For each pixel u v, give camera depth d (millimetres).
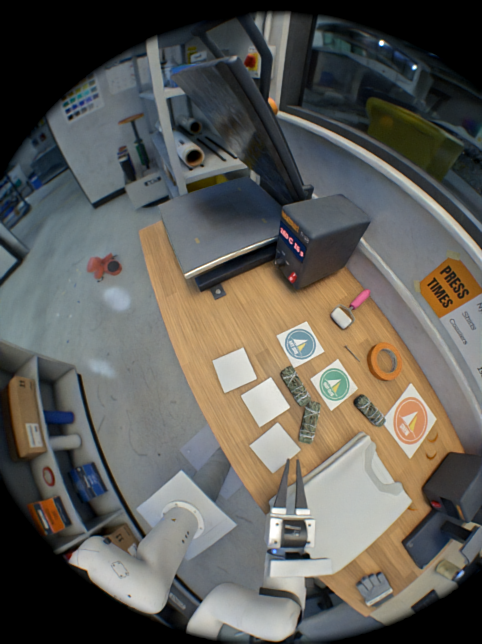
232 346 520
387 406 493
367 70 1938
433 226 331
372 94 2656
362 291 609
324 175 520
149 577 121
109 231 1675
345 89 2599
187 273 448
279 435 440
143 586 100
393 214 406
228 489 969
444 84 3312
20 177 1614
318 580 722
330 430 459
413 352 558
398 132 1063
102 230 1680
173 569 172
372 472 414
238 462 411
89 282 1411
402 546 320
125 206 1857
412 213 360
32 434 459
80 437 849
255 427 448
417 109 3137
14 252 1246
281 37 213
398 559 300
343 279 644
